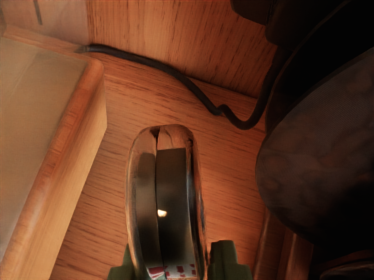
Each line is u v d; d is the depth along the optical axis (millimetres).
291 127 147
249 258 297
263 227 301
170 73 351
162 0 287
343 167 163
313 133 147
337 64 152
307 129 146
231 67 336
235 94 358
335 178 174
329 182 179
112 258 281
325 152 157
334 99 125
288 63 161
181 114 341
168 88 350
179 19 301
